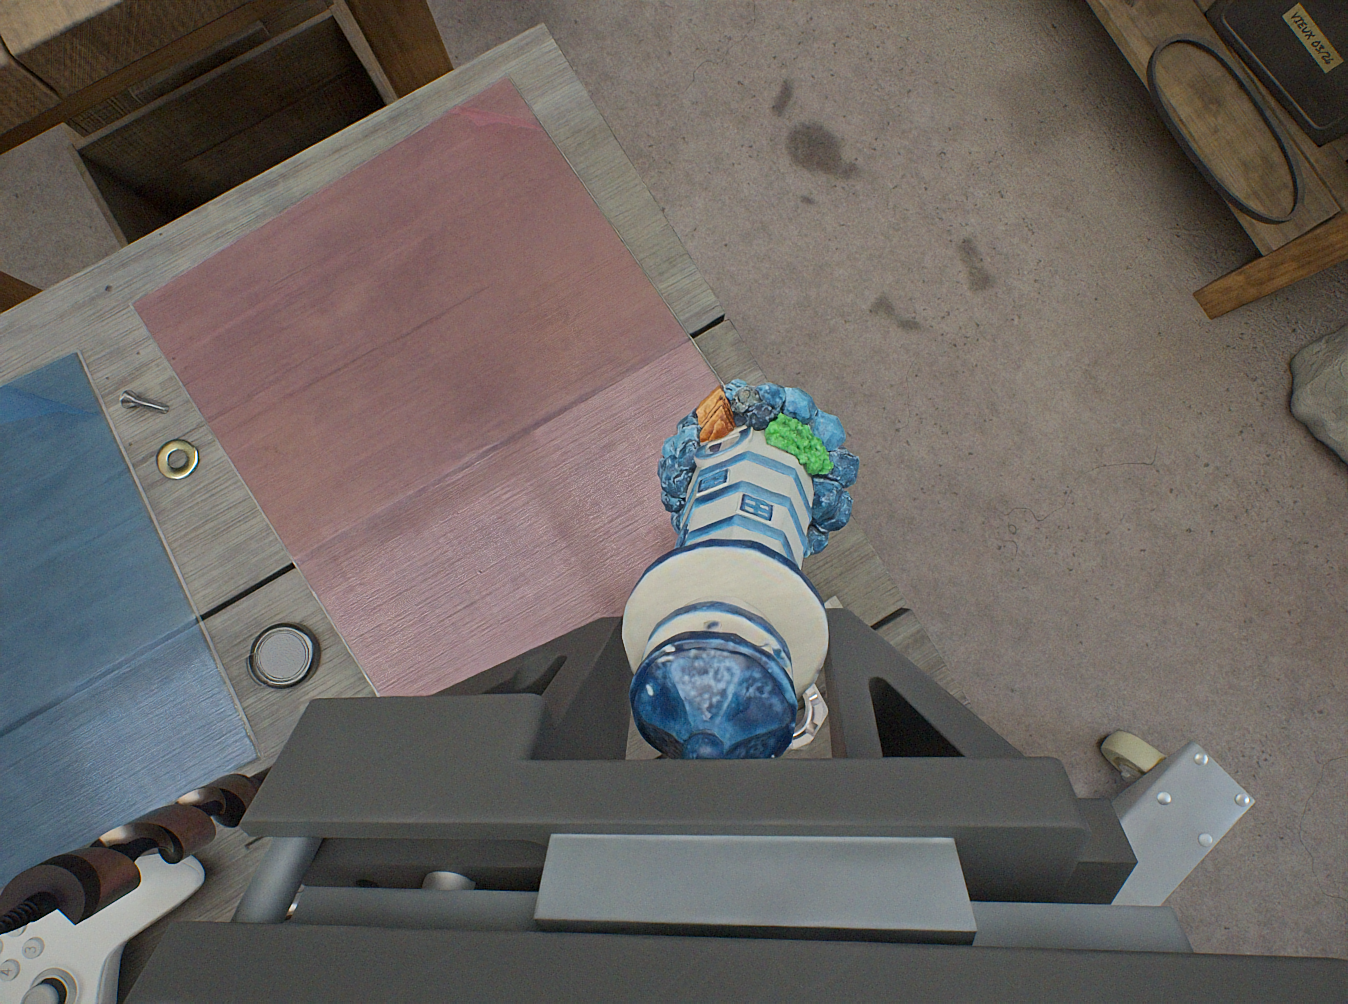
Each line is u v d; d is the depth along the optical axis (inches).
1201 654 46.65
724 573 4.36
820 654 4.50
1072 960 2.09
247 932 2.51
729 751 3.60
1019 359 48.26
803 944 2.22
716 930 2.44
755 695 3.64
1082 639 46.61
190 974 2.43
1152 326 48.61
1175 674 46.51
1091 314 48.62
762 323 48.22
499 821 2.72
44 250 47.96
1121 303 48.73
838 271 48.63
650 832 2.67
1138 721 46.18
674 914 2.44
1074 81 50.14
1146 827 39.80
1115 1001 1.99
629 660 4.71
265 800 2.95
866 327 48.31
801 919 2.37
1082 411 48.00
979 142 49.62
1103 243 49.09
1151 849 39.70
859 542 16.30
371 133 17.01
